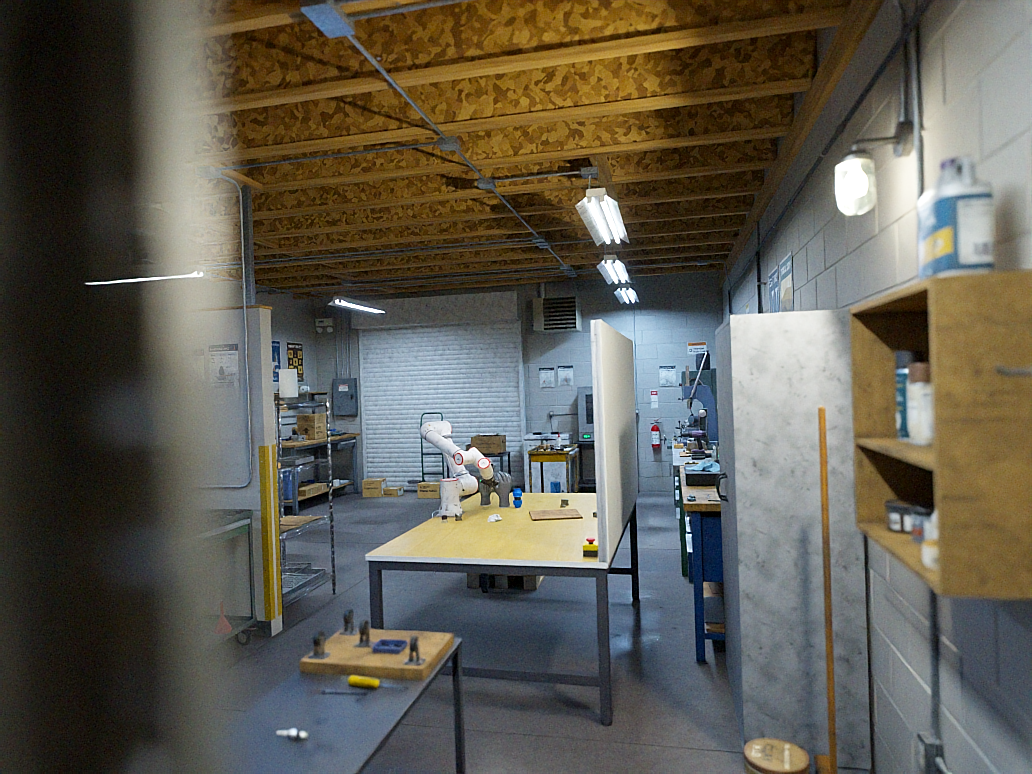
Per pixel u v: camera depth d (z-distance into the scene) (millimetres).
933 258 1441
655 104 3301
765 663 2654
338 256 7036
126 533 182
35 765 171
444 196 4824
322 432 9243
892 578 2314
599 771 2697
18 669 167
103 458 183
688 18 2698
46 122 180
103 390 183
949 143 1735
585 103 3402
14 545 167
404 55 2968
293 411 9760
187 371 166
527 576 5103
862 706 2578
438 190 4862
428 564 3246
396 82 2963
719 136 3817
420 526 3949
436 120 3579
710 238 6788
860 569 2572
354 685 2037
